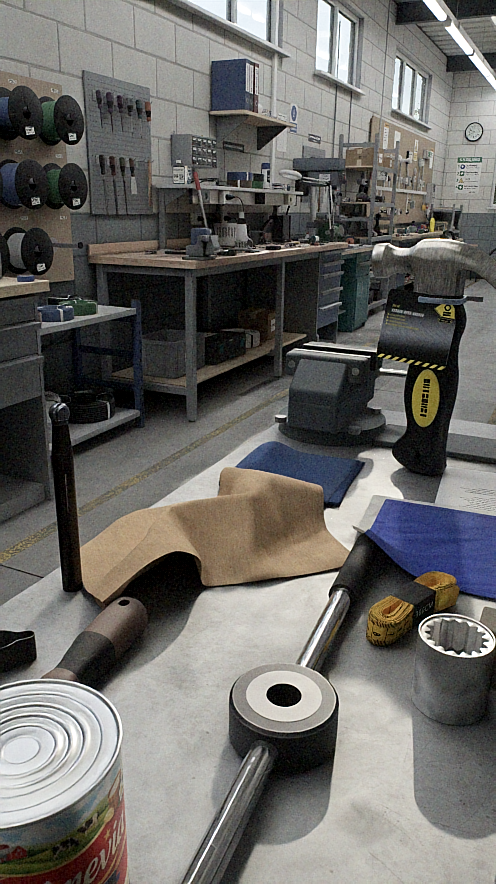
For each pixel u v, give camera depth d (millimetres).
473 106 11742
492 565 599
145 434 3721
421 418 785
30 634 471
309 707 389
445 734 410
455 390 773
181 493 746
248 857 330
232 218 5133
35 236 3243
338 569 595
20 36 3207
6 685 311
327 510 710
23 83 3236
